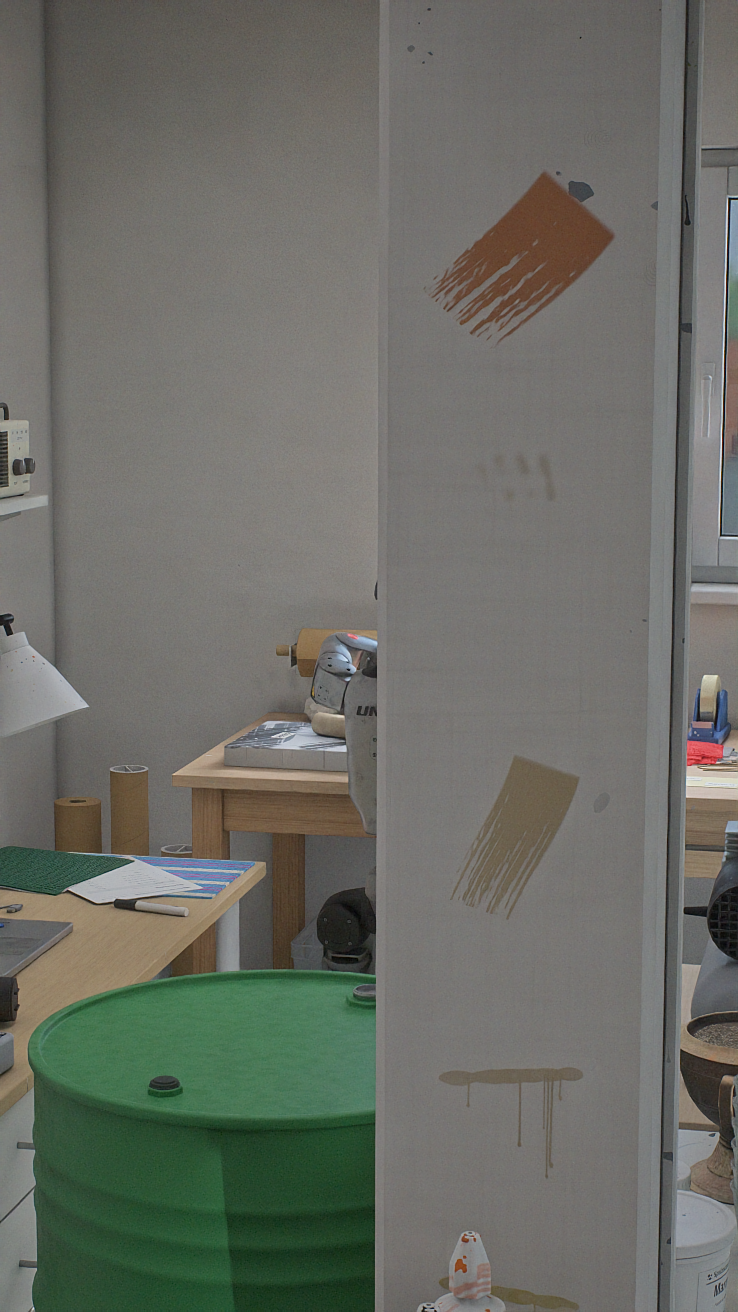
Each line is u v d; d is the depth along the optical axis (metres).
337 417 5.124
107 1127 2.620
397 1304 1.205
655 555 1.125
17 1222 3.230
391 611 1.154
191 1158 2.573
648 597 1.127
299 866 5.191
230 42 5.056
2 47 4.894
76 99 5.144
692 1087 2.340
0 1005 3.355
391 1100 1.190
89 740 5.351
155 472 5.228
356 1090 2.670
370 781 4.163
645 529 1.122
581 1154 1.173
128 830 4.958
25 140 5.043
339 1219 2.582
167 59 5.089
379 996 1.188
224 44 5.059
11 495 4.285
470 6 1.105
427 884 1.170
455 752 1.157
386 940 1.179
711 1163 2.378
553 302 1.116
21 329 5.056
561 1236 1.182
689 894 5.112
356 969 4.296
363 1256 2.598
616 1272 1.178
